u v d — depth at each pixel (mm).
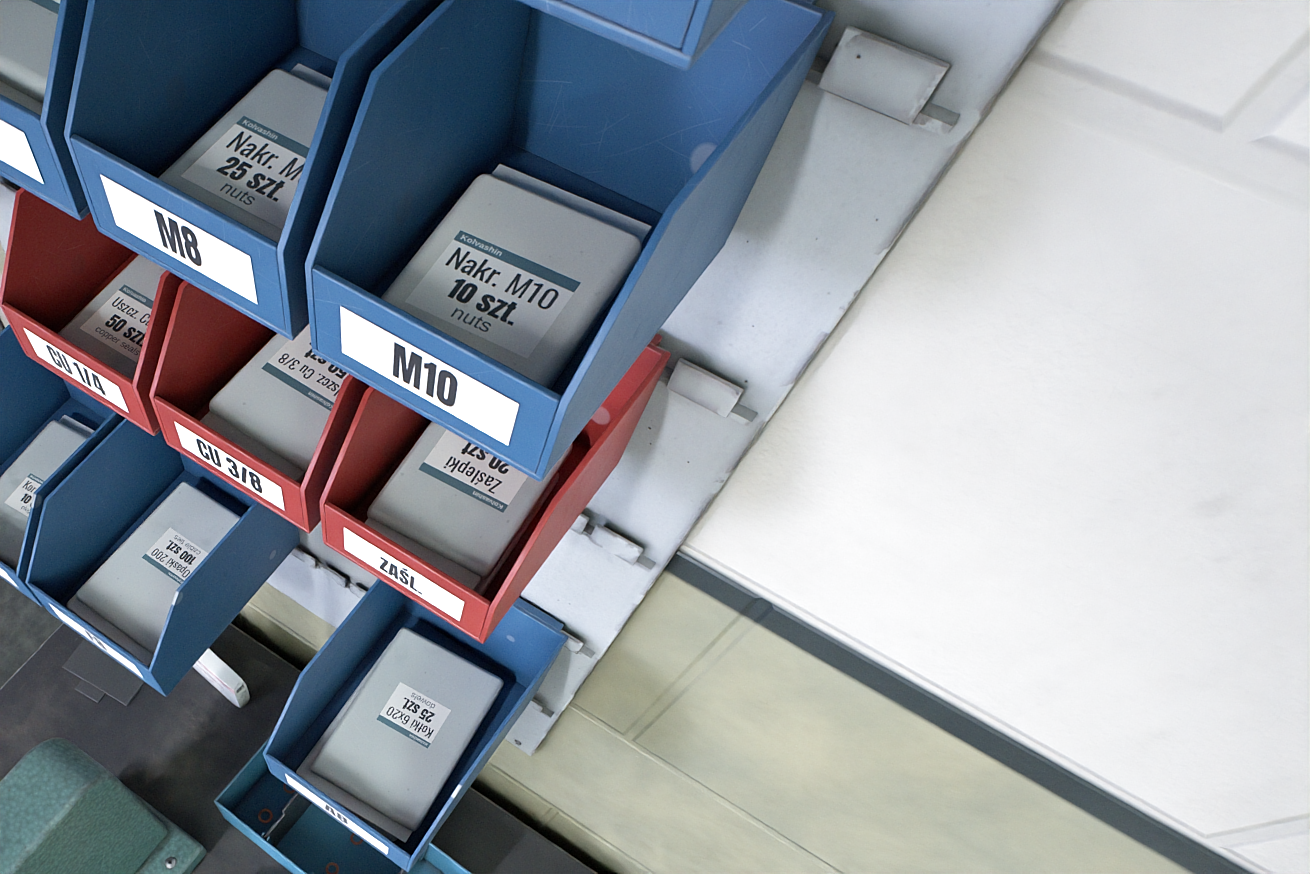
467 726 643
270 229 288
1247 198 223
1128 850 438
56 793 685
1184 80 213
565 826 954
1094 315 264
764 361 335
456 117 275
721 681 544
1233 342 248
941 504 348
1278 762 346
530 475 270
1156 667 346
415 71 241
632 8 149
